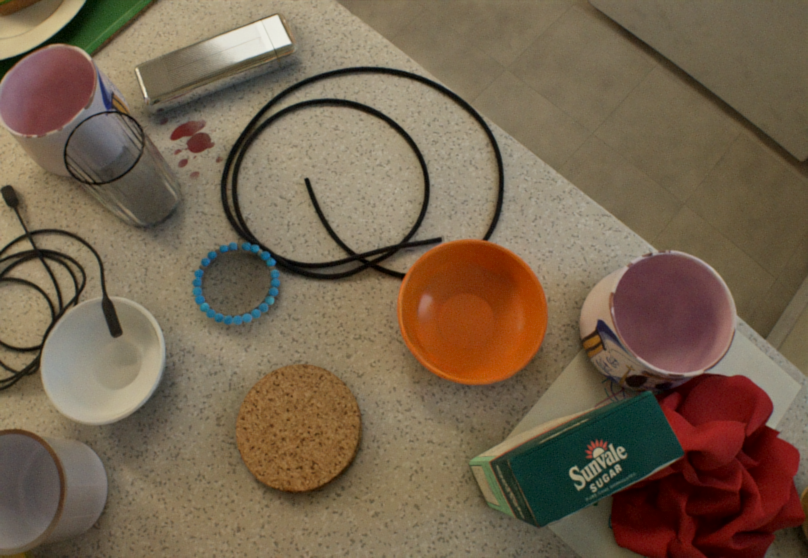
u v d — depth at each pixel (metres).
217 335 0.509
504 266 0.495
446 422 0.486
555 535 0.460
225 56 0.564
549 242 0.533
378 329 0.510
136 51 0.598
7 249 0.533
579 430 0.313
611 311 0.427
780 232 1.516
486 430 0.484
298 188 0.550
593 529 0.460
